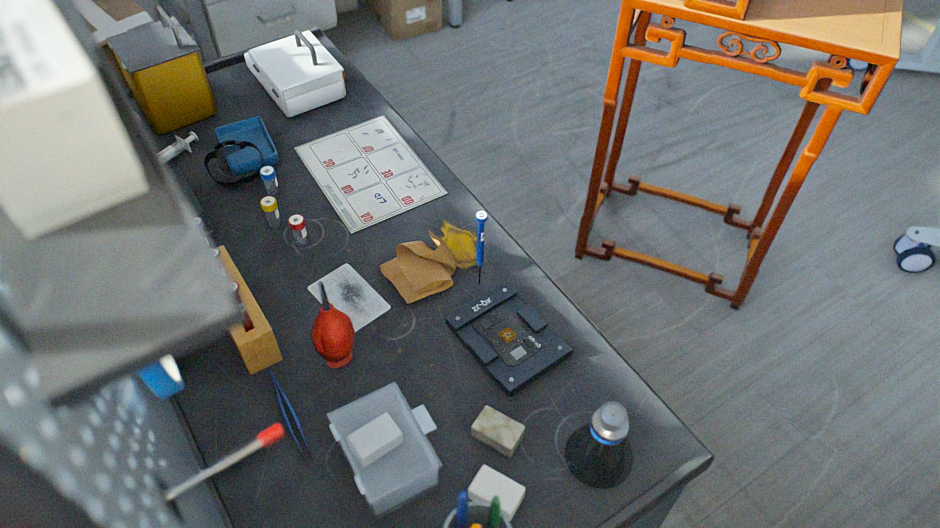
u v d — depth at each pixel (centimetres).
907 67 262.1
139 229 32.2
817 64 137.2
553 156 233.4
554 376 81.8
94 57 40.4
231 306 29.5
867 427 173.1
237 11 222.8
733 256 207.2
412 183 101.2
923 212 219.9
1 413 21.8
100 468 30.7
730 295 191.7
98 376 27.5
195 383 80.4
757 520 158.2
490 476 71.8
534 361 81.2
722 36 140.6
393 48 270.6
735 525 157.4
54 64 29.2
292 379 81.0
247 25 227.9
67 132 29.6
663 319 192.5
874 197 223.8
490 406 79.2
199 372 81.3
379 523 70.8
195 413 78.1
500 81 258.6
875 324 192.7
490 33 278.1
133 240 31.7
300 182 101.2
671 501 81.5
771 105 252.4
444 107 248.6
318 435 76.7
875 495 162.3
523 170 228.9
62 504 21.0
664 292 198.4
